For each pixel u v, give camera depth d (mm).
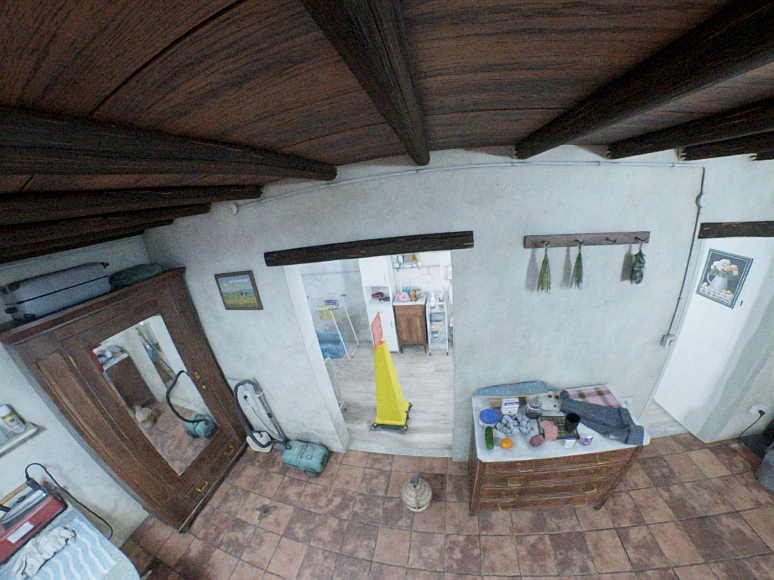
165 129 348
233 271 1602
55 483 791
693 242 962
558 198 1089
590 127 466
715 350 1287
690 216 936
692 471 1163
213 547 1204
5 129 147
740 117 355
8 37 94
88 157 238
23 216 343
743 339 1088
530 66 330
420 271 3566
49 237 596
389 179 1222
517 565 1031
